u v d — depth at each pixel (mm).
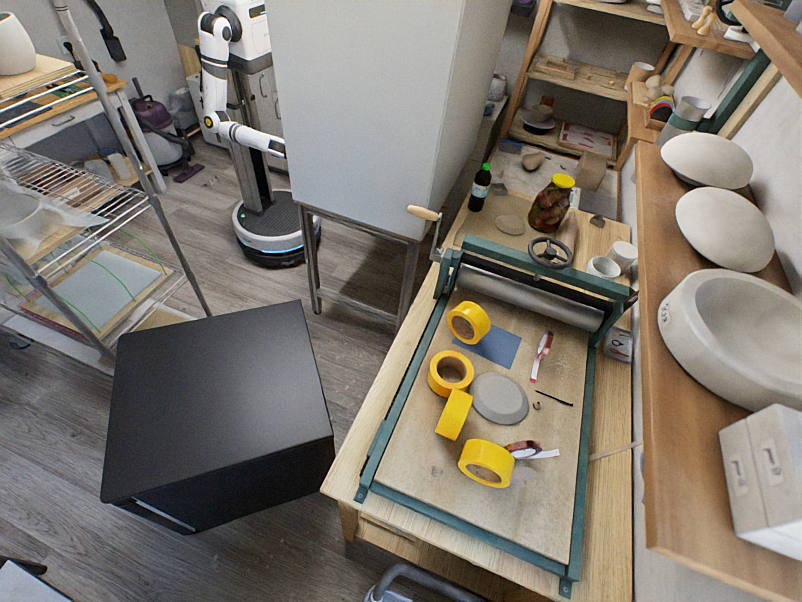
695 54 1650
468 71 1222
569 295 1087
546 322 1184
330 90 1196
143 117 2591
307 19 1069
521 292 1132
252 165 2098
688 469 463
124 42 2650
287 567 1464
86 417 1736
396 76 1093
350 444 934
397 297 2377
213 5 1444
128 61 2720
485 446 807
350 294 2355
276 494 1456
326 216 1629
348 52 1093
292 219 2345
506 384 1007
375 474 854
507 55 2267
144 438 1114
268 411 1203
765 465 413
